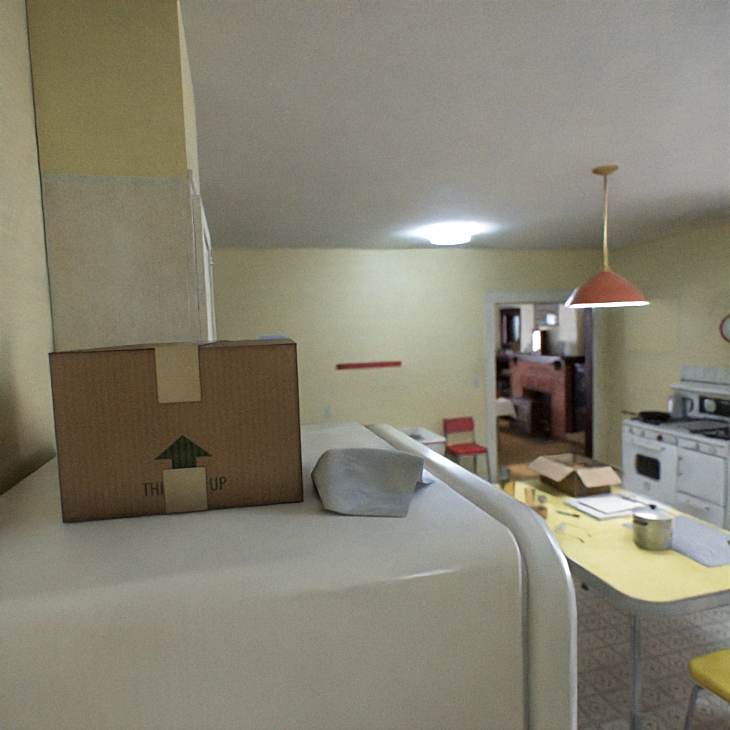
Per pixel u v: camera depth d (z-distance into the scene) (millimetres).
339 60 1475
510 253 5411
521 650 527
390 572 488
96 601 432
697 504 3963
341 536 533
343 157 2314
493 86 1670
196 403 612
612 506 2890
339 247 4884
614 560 2297
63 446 591
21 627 413
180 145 1141
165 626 437
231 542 528
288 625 464
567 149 2311
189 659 444
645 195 3232
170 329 1163
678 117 1985
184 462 614
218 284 4703
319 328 4963
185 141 1143
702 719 2347
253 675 459
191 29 1300
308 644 470
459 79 1615
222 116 1830
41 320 1043
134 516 611
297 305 4895
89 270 1114
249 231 3950
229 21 1272
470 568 506
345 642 478
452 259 5254
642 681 2606
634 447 4561
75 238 1103
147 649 434
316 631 471
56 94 1075
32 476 808
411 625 494
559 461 3457
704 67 1592
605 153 2386
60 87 1076
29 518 619
